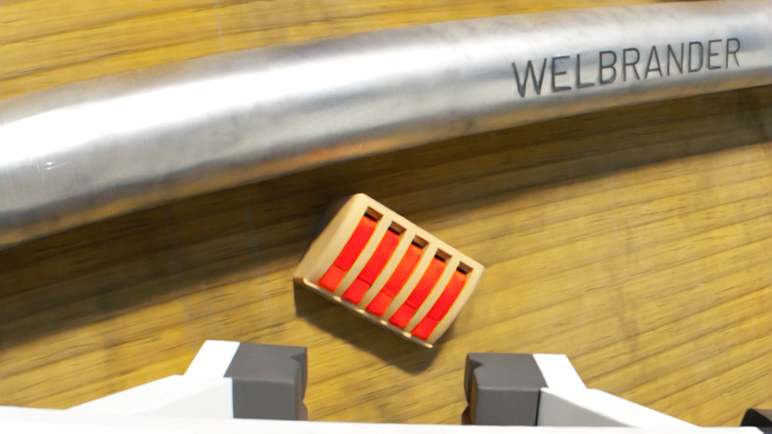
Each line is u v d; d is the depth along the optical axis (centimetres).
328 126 14.6
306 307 17.4
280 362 10.1
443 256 18.0
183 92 12.7
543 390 10.6
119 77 12.4
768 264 27.4
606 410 10.0
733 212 26.1
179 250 15.4
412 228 17.2
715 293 25.8
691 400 25.5
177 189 13.2
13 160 10.8
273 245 16.8
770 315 27.6
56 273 13.7
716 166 25.4
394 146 16.2
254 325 16.6
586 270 22.4
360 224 16.4
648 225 23.8
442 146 19.3
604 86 18.9
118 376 14.7
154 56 14.6
